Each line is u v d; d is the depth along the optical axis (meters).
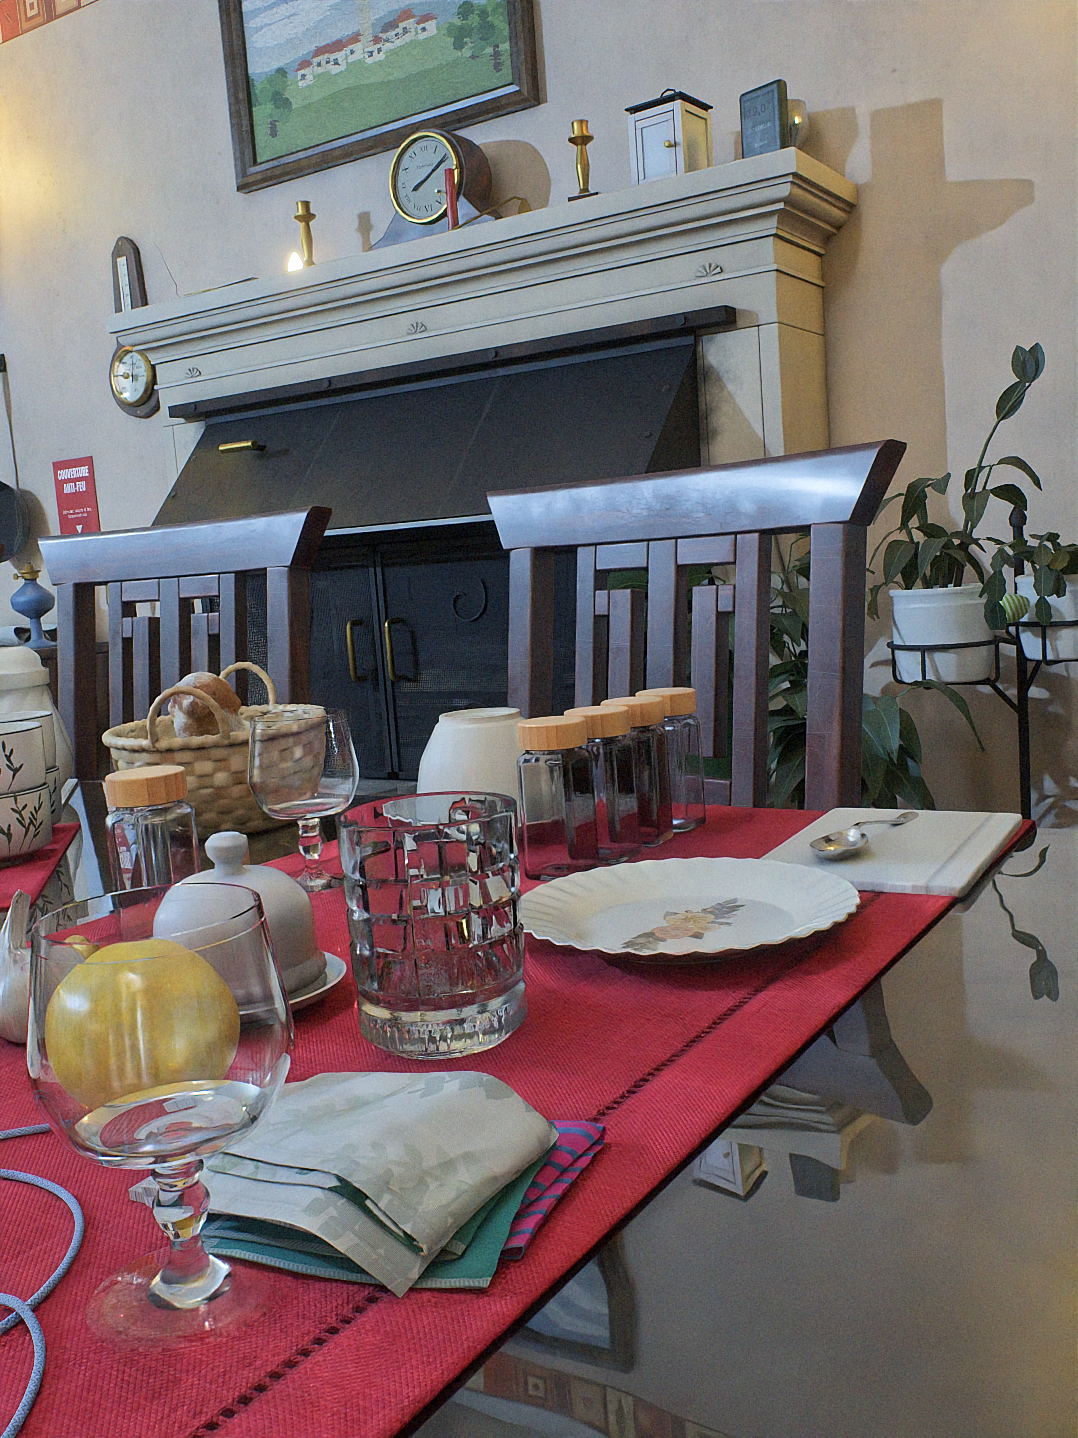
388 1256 0.402
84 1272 0.428
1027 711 2.025
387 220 2.748
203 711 1.130
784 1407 0.348
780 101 2.060
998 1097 0.527
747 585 1.190
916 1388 0.352
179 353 2.822
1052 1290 0.392
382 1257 0.401
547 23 2.484
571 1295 0.408
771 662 2.362
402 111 2.684
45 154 3.285
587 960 0.717
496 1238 0.414
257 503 2.531
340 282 2.498
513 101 2.512
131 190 3.140
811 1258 0.419
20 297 3.413
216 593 1.561
